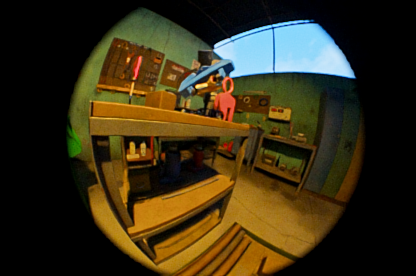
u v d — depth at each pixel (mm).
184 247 332
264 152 1947
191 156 1677
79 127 545
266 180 1436
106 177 113
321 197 811
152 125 157
